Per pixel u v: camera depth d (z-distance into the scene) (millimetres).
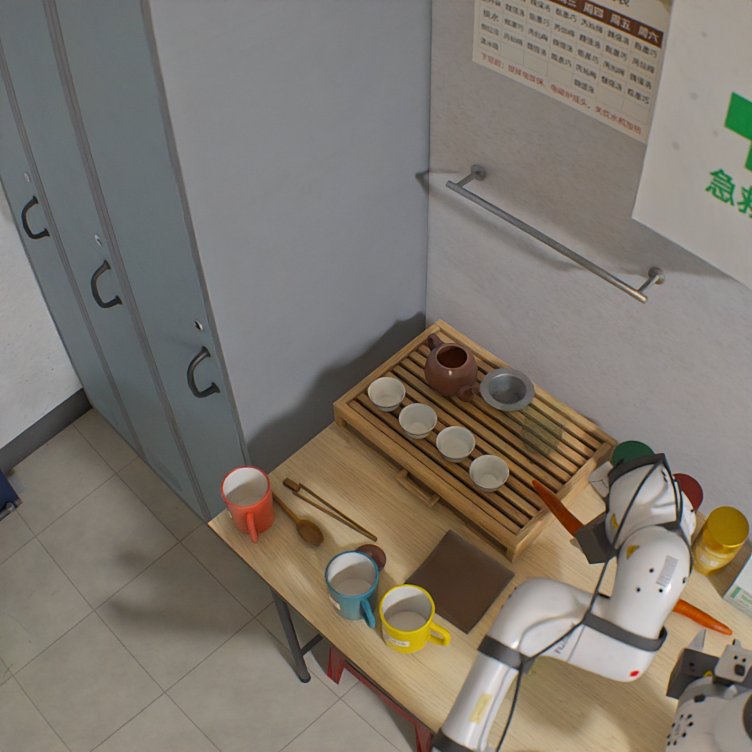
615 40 952
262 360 1330
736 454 1228
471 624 1238
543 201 1231
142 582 2063
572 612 832
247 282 1196
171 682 1890
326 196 1219
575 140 1110
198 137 970
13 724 1787
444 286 1552
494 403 1399
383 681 1187
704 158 817
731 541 1198
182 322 1302
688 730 802
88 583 2058
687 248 909
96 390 2175
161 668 1913
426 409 1396
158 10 814
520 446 1381
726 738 724
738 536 1202
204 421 1539
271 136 1063
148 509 2203
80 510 2199
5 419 2171
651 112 983
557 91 1076
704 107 777
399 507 1378
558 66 1047
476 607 1254
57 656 1920
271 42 964
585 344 1355
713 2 688
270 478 1418
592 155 1104
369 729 1818
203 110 951
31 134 1354
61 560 2099
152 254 1225
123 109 1002
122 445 2337
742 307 1059
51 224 1575
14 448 2251
